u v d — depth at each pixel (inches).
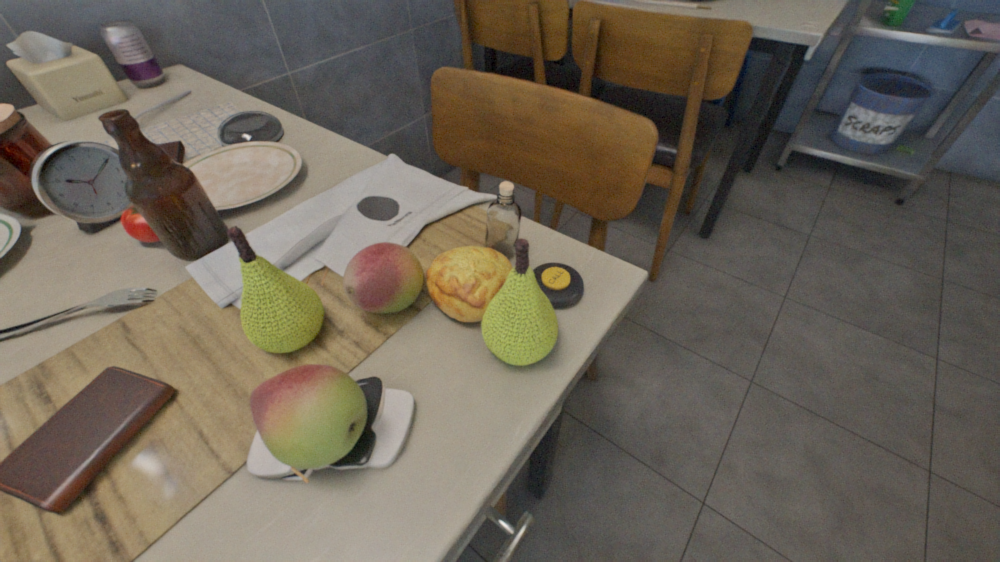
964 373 47.97
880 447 42.40
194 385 15.87
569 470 41.43
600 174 28.83
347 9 51.54
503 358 15.38
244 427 14.66
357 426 12.87
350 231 20.94
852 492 39.57
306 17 48.20
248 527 12.58
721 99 77.42
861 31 60.78
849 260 60.99
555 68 67.79
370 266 15.93
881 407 45.33
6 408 15.42
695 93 42.70
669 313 54.92
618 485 40.37
